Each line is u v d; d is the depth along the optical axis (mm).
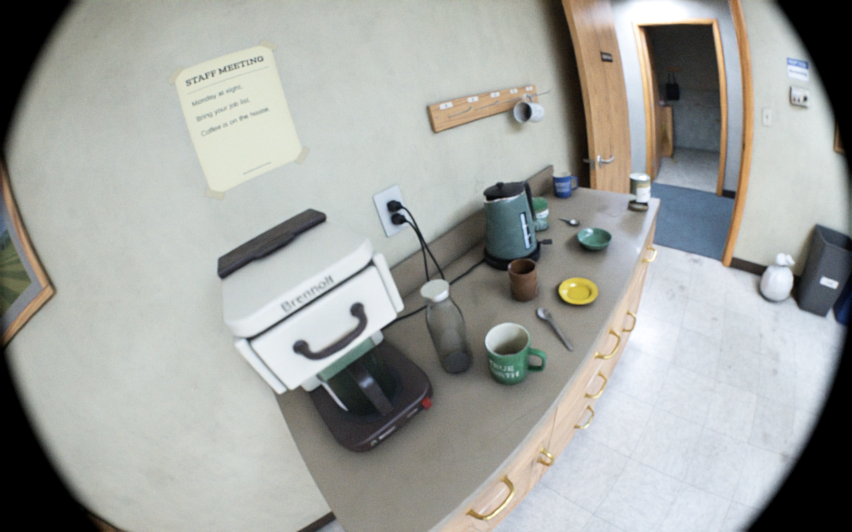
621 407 1027
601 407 1076
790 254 874
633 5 1840
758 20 456
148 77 311
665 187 2720
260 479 630
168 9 278
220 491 536
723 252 1426
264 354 276
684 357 1068
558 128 1236
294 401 558
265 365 288
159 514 372
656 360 1146
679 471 619
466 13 739
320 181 612
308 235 436
